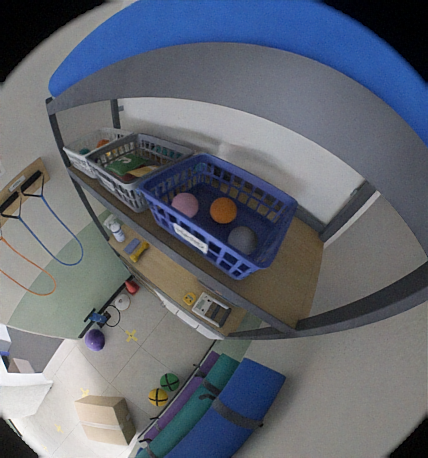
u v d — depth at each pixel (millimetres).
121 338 1323
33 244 489
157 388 1070
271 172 445
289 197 331
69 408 643
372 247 246
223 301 906
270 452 109
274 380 223
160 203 256
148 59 63
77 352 1090
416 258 110
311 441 83
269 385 217
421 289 59
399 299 86
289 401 202
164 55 58
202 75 68
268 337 393
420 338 53
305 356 273
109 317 1397
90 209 721
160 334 1436
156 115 481
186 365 1310
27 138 217
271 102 66
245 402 199
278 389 219
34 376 565
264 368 240
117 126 555
